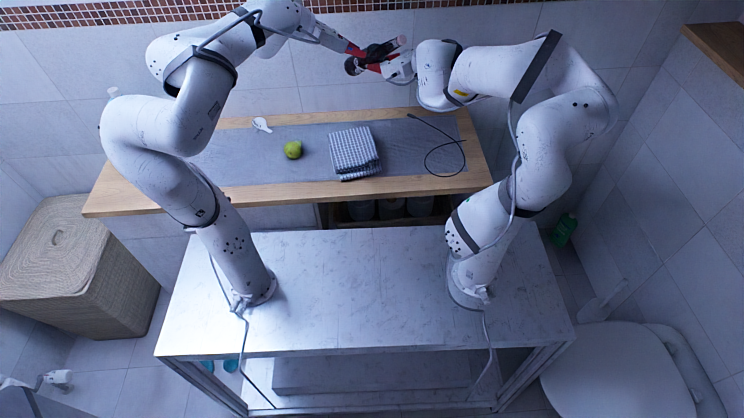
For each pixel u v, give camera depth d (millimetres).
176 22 1196
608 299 1690
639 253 1616
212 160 1332
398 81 1409
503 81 642
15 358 1548
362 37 1273
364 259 1132
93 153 1568
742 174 1155
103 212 1207
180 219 753
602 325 1390
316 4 1183
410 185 1245
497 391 1546
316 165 1306
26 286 1408
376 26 1248
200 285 1091
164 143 597
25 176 1636
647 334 1365
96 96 1371
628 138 1636
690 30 1287
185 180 699
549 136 579
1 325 1499
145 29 1205
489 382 1567
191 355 978
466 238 775
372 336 992
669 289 1467
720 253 1245
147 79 1334
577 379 1276
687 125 1337
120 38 1221
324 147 1360
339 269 1114
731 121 1178
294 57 1310
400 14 1224
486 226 720
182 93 593
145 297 1851
